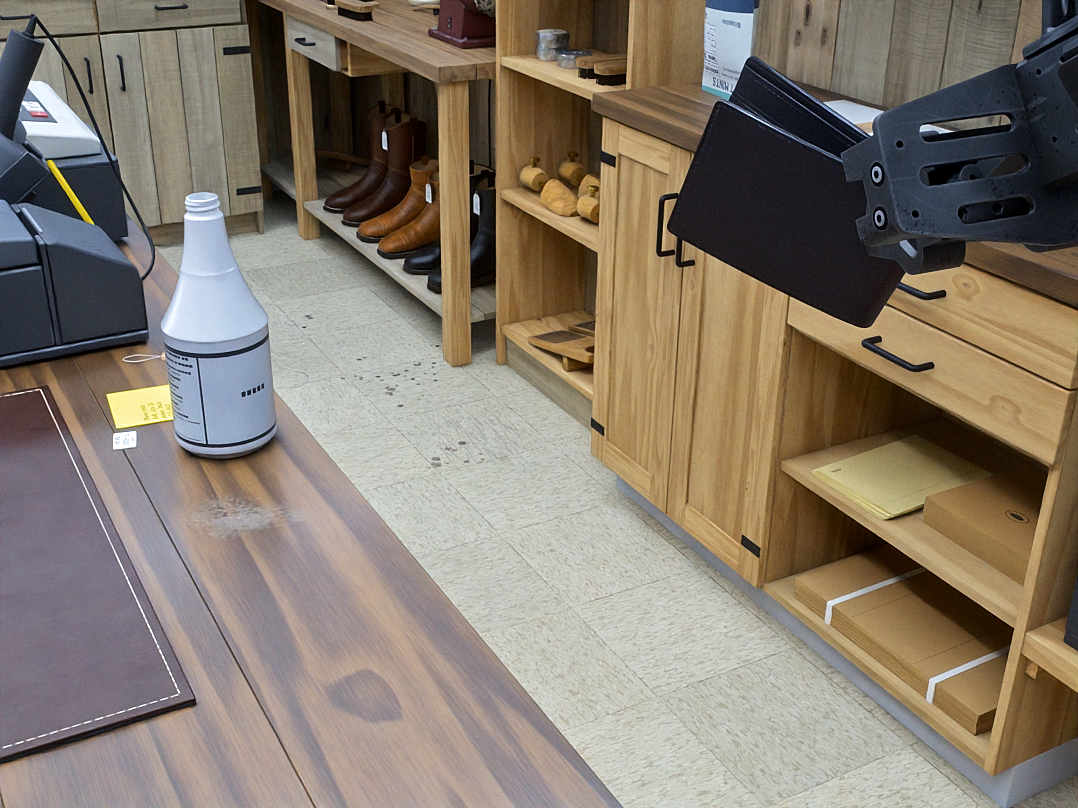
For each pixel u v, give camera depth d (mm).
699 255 2305
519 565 2603
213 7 4079
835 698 2236
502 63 3129
